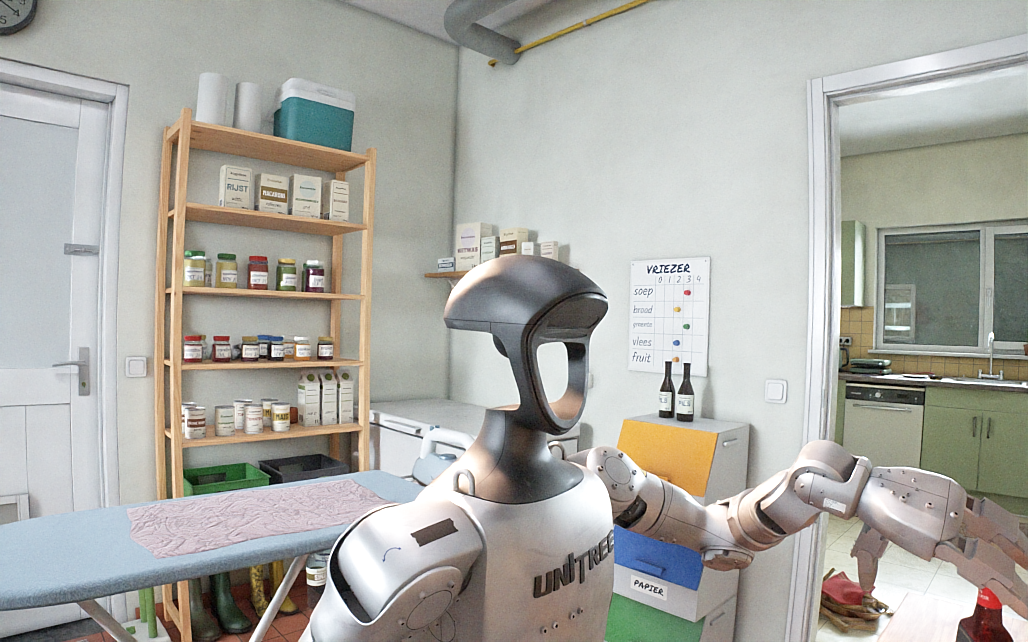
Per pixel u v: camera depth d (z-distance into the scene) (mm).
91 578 771
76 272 2139
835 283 1894
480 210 3132
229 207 2141
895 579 2774
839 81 1824
